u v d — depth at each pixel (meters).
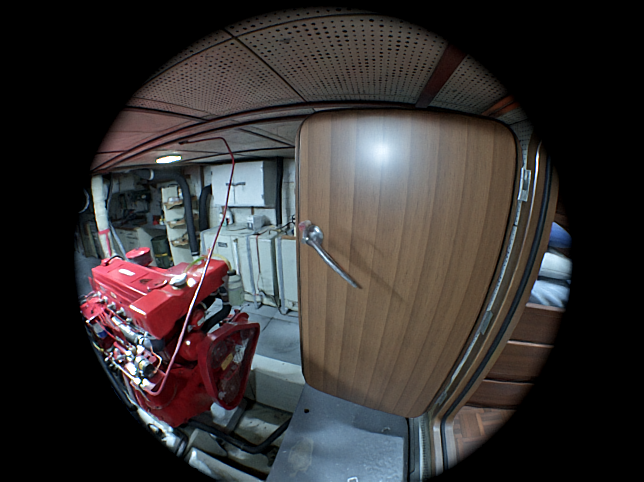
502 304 0.419
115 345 0.576
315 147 0.482
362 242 0.515
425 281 0.477
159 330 0.522
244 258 2.104
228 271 0.841
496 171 0.331
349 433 0.775
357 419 0.847
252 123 0.662
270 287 2.153
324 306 0.631
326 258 0.518
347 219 0.512
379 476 0.557
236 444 0.765
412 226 0.451
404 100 0.430
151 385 0.436
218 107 0.474
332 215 0.525
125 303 0.694
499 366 0.557
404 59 0.242
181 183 1.919
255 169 1.967
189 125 0.592
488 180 0.346
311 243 0.538
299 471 0.590
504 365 0.547
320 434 0.771
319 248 0.529
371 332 0.591
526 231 0.347
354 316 0.598
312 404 0.932
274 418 1.193
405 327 0.539
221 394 0.744
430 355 0.533
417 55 0.221
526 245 0.355
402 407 0.648
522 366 0.512
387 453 0.660
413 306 0.511
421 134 0.376
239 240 2.041
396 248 0.483
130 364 0.479
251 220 2.190
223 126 0.690
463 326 0.465
